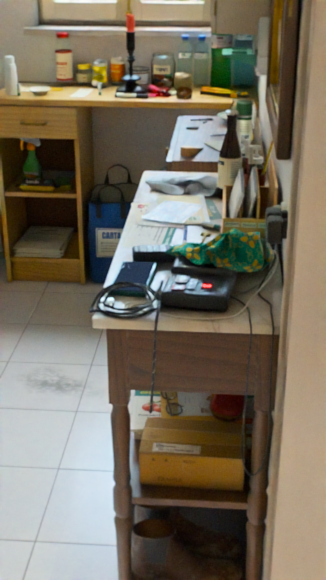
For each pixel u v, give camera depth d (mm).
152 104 3145
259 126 2749
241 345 1480
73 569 1971
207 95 3199
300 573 1564
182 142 2544
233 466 1659
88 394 2704
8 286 3506
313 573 1561
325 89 1172
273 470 1526
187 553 1886
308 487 1475
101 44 3432
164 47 3418
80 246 3445
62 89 3327
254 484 1616
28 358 2927
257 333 1439
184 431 1735
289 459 1452
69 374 2824
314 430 1422
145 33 3366
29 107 3188
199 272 1547
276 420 1478
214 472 1671
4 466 2346
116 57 3423
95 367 2869
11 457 2384
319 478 1465
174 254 1636
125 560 1727
